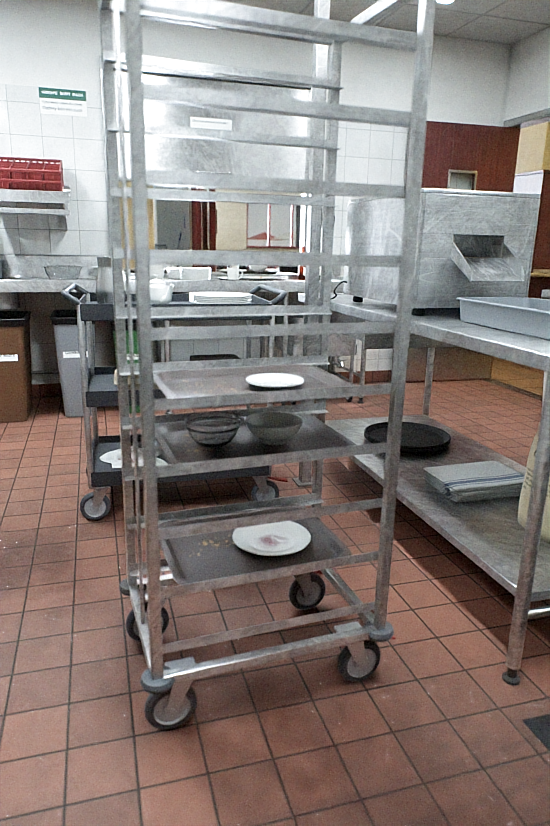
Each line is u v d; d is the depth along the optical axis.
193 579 1.445
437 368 5.290
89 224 4.301
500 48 4.808
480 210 2.038
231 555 1.560
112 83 1.393
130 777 1.324
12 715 1.489
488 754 1.404
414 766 1.367
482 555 1.814
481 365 5.393
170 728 1.460
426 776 1.342
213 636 1.418
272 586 2.076
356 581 2.119
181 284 3.888
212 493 2.839
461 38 4.699
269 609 1.945
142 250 1.114
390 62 4.595
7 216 4.143
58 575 2.116
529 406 4.550
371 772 1.349
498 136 4.870
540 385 5.269
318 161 2.579
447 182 4.866
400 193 1.292
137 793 1.286
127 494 1.663
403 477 2.417
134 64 1.031
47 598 1.979
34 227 4.207
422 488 2.310
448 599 2.022
